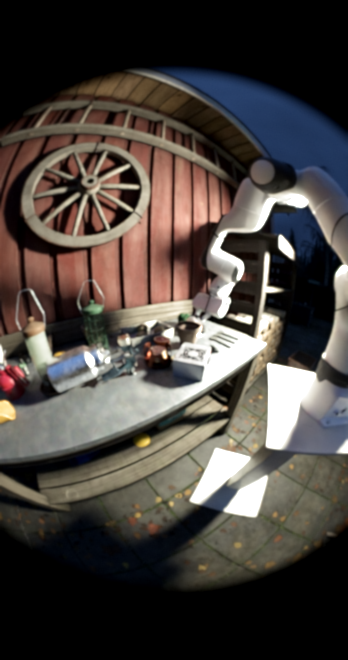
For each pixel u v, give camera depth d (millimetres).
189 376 459
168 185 674
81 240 513
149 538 243
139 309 848
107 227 563
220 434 990
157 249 812
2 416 175
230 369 504
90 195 448
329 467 376
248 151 660
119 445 685
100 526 259
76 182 375
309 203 161
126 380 448
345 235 116
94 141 294
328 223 141
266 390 1408
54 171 274
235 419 1116
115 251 696
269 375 416
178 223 823
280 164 126
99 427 278
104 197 494
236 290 1019
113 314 764
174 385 435
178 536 264
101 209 548
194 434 785
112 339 722
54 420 263
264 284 831
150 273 846
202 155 667
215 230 452
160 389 418
